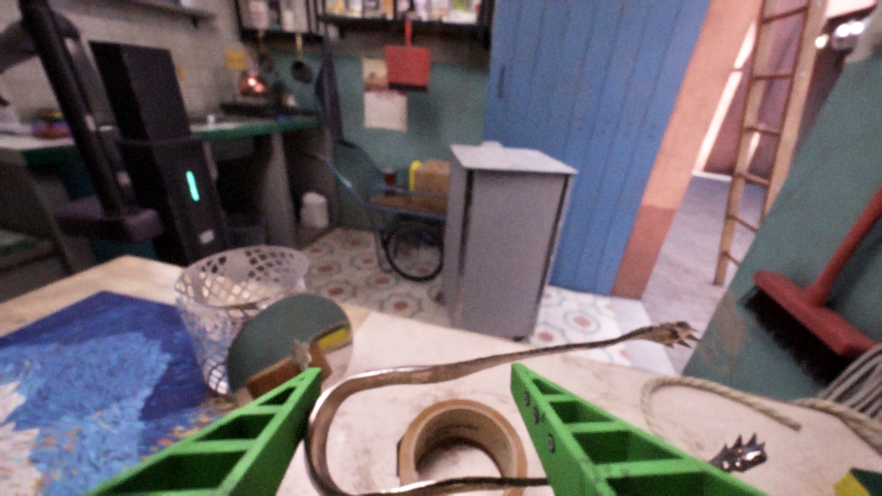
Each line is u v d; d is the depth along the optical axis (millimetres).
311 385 107
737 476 298
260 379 282
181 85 1805
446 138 2220
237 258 369
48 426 288
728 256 2168
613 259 1954
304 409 100
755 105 1860
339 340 340
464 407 283
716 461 117
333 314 335
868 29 655
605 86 1611
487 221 1248
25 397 310
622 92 1603
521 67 1672
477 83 2036
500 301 1431
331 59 1911
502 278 1377
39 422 291
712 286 2322
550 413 90
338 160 2471
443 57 2019
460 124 2161
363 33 2066
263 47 2246
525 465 244
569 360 411
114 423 295
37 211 1020
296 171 2508
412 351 403
